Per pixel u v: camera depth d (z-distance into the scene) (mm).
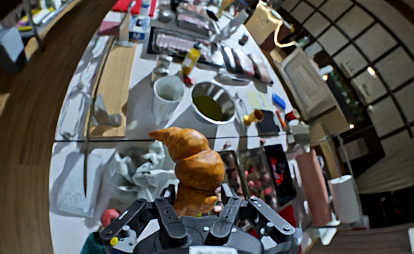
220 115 689
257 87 1028
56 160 294
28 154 587
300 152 951
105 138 411
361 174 2853
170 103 434
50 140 736
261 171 644
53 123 790
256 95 964
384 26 1943
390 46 1968
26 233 362
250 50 1334
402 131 1966
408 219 1517
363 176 2805
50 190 251
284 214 607
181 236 66
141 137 479
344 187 487
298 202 719
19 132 579
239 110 800
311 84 2764
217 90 686
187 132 167
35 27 625
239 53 1030
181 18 945
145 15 715
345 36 3171
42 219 489
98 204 317
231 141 672
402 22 1404
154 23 815
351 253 923
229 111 670
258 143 758
